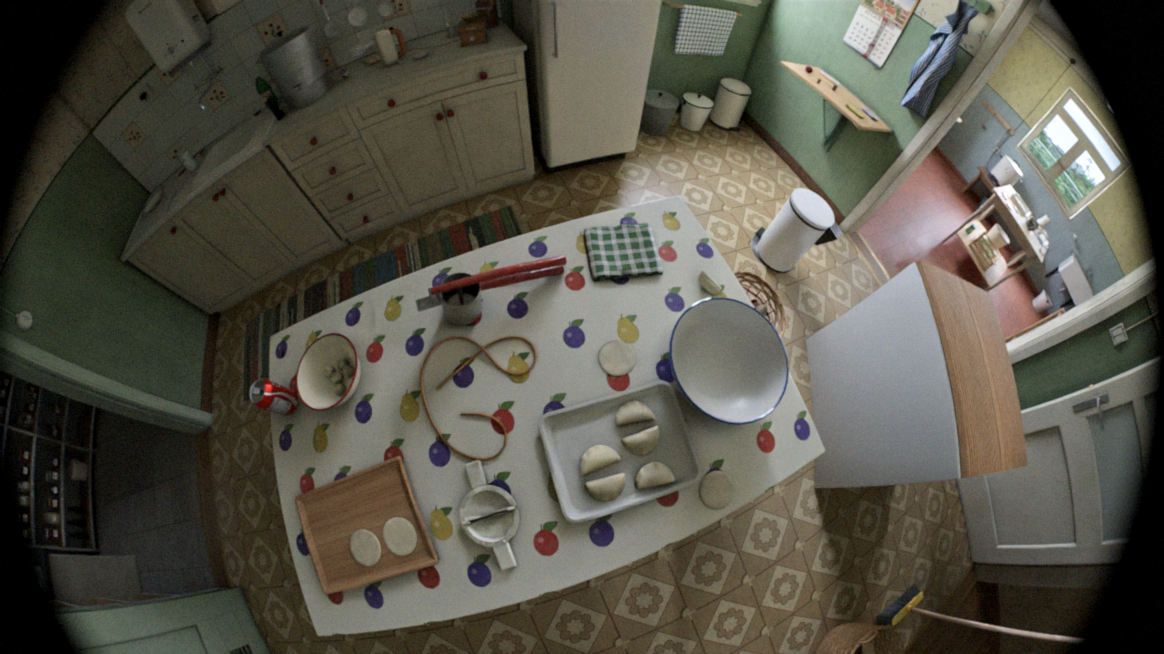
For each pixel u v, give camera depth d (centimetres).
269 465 122.7
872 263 175.5
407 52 108.9
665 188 187.8
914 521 114.1
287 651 87.1
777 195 192.1
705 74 193.7
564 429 61.3
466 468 57.4
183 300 120.9
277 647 86.8
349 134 110.2
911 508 117.0
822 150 171.3
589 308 70.7
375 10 94.8
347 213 146.3
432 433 60.5
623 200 182.6
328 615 44.8
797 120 178.1
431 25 114.8
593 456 58.0
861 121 111.6
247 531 108.4
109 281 65.0
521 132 149.1
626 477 58.2
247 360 142.3
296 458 56.8
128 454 109.6
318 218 138.9
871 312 104.6
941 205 218.2
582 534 54.5
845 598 103.5
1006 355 66.6
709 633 103.3
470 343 67.4
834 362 126.8
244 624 82.2
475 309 65.4
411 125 122.1
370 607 46.8
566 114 145.3
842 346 122.2
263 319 152.0
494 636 103.0
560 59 116.0
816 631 98.8
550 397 63.7
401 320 69.2
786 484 126.5
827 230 130.5
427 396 63.1
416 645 98.7
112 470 101.2
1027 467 70.4
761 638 100.5
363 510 53.6
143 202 85.2
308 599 45.5
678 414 61.4
